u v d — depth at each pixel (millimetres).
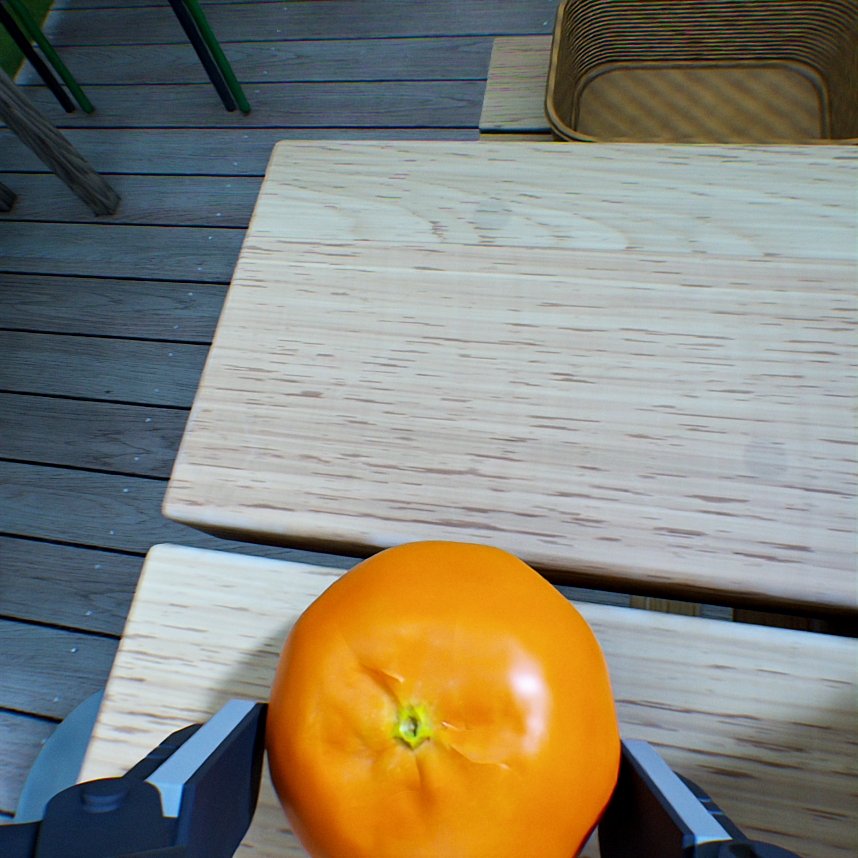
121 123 1319
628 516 146
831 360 152
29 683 914
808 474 143
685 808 87
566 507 149
